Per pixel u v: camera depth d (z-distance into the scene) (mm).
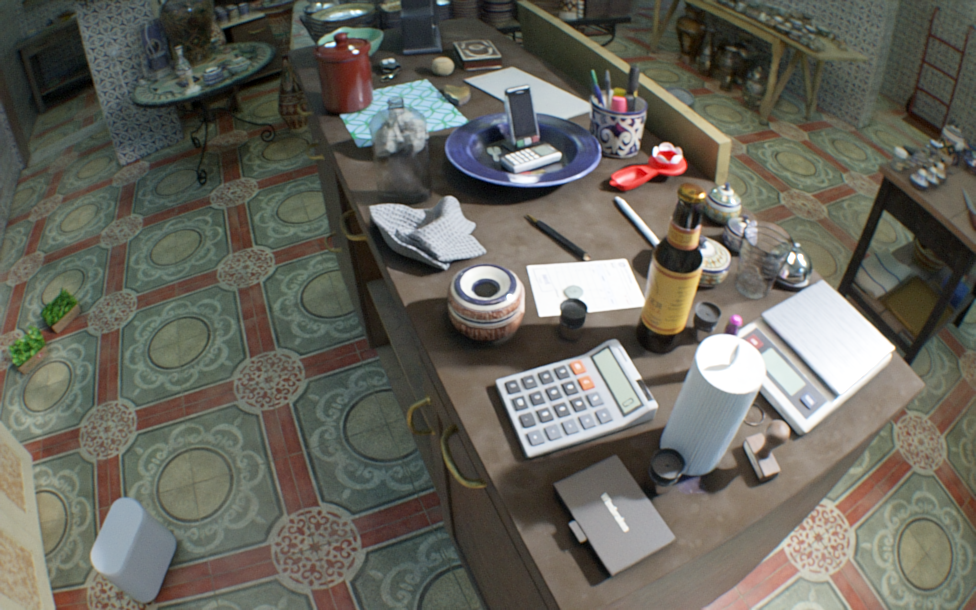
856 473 1517
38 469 1584
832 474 729
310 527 1515
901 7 3381
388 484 1623
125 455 1664
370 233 919
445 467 1100
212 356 1995
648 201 967
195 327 2106
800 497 698
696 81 3775
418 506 1569
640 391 640
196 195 2818
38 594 1114
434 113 1229
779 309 712
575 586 505
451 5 2305
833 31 3183
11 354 1888
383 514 1551
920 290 1845
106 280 2339
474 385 694
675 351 720
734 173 2830
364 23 2250
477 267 745
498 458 619
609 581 506
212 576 1379
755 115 3392
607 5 2576
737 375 503
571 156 1031
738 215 898
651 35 4086
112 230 2639
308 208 2660
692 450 559
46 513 1459
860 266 1935
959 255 1362
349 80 1184
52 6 4002
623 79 1219
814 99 3271
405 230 881
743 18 3060
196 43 2651
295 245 2456
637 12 5134
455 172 1045
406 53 1516
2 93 2976
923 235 1500
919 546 1271
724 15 3234
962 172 1583
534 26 1604
